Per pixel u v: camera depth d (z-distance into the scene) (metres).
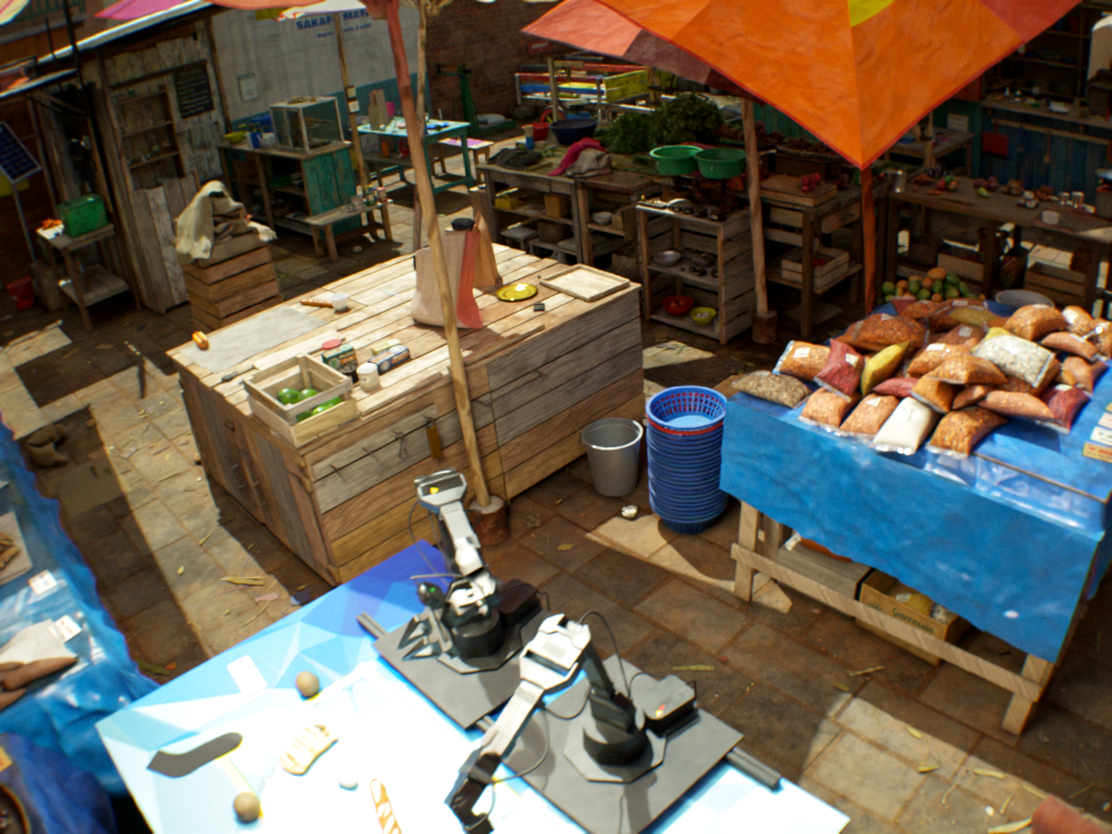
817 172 5.018
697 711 1.781
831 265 5.017
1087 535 2.025
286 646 2.120
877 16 2.856
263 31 9.303
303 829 1.620
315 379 3.370
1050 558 2.116
